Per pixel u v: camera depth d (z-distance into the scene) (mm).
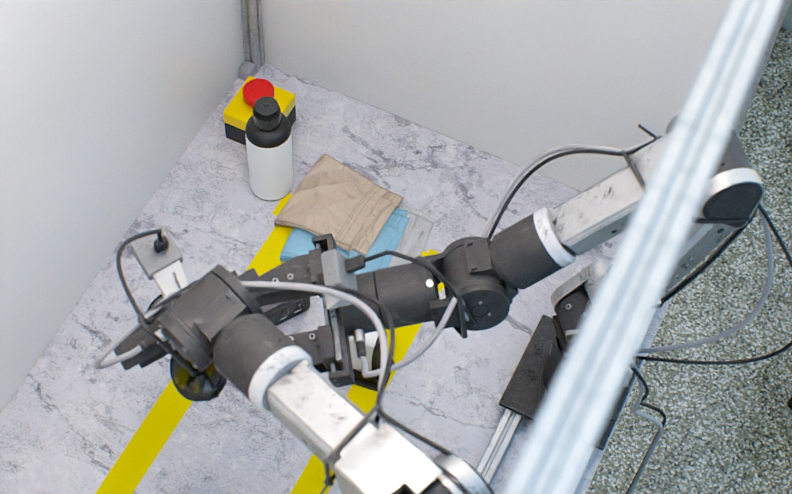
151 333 1072
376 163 1677
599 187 1184
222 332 1041
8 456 1439
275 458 1455
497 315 1226
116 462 1443
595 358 437
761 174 2674
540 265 1195
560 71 1507
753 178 1126
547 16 1445
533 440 415
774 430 2360
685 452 2331
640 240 457
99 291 1560
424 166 1677
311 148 1686
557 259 1191
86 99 1368
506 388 1484
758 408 2384
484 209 1645
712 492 2291
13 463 1435
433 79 1625
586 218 1180
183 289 1103
